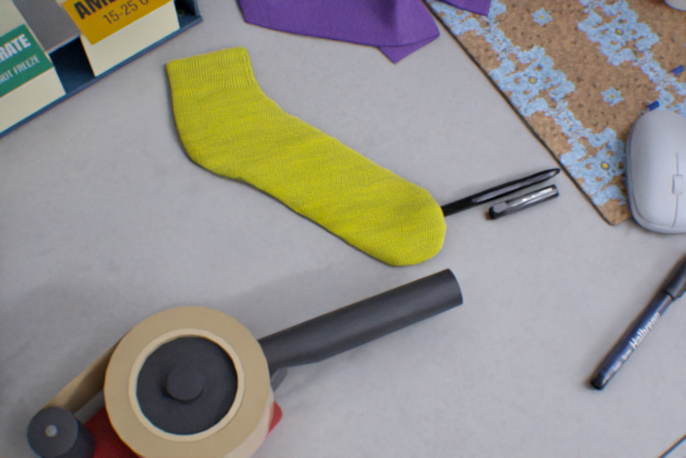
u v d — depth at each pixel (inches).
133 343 24.49
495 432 25.72
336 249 27.93
